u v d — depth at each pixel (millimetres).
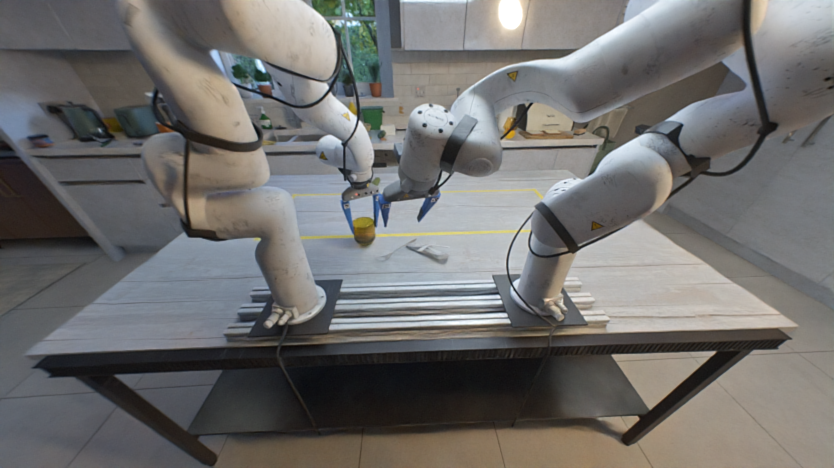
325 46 388
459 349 599
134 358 587
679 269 817
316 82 472
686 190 2536
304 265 580
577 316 625
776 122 302
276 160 1831
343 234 992
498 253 889
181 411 1252
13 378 1394
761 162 2007
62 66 1894
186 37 325
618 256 872
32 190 2003
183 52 317
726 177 2223
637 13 314
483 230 1010
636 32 276
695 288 750
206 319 670
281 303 592
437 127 366
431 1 1586
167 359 584
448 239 960
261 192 474
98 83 2011
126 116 1854
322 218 1094
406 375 1154
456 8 1611
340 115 540
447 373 1161
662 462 1086
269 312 641
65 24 1564
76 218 1959
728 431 1175
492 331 634
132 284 777
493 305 670
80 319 674
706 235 2435
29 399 1307
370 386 1117
